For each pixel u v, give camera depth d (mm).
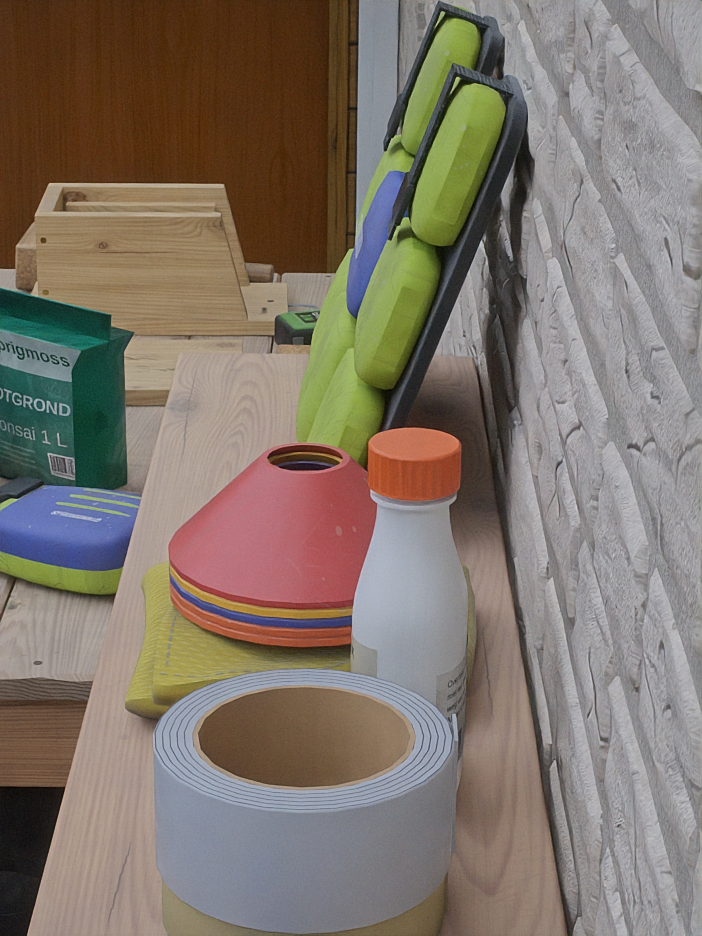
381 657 823
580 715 788
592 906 734
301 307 2515
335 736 801
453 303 1054
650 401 604
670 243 560
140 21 4232
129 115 4299
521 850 828
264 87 4277
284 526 924
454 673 833
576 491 818
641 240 618
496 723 927
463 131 1027
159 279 2380
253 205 4364
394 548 821
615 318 690
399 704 783
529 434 1004
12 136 4316
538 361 979
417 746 753
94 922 777
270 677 803
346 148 4275
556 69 882
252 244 4393
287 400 1326
